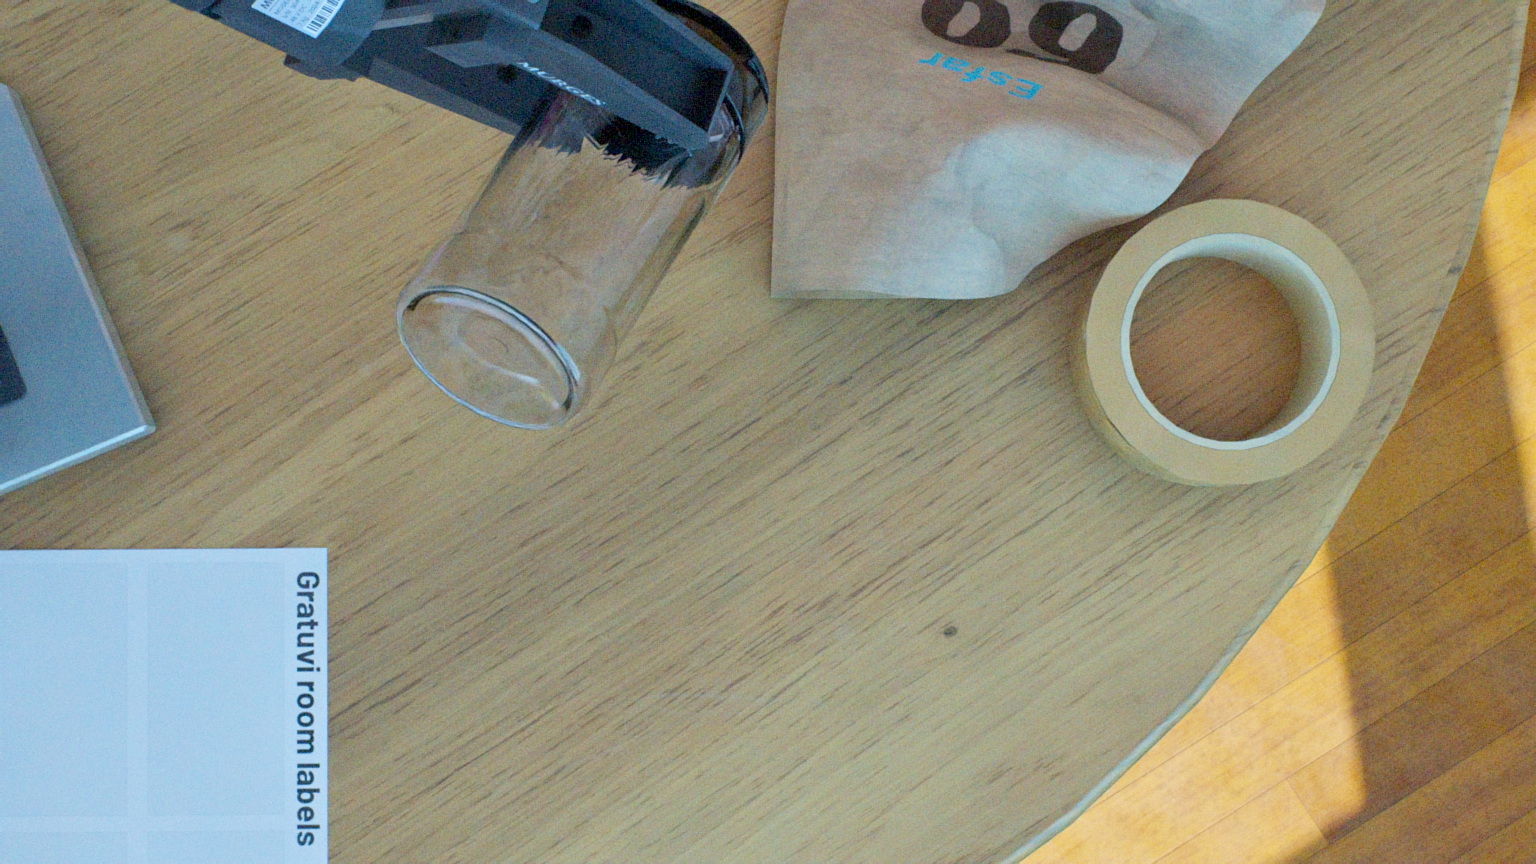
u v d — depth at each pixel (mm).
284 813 888
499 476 893
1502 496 1650
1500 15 898
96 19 900
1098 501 892
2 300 879
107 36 900
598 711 890
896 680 890
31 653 890
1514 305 1655
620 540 892
